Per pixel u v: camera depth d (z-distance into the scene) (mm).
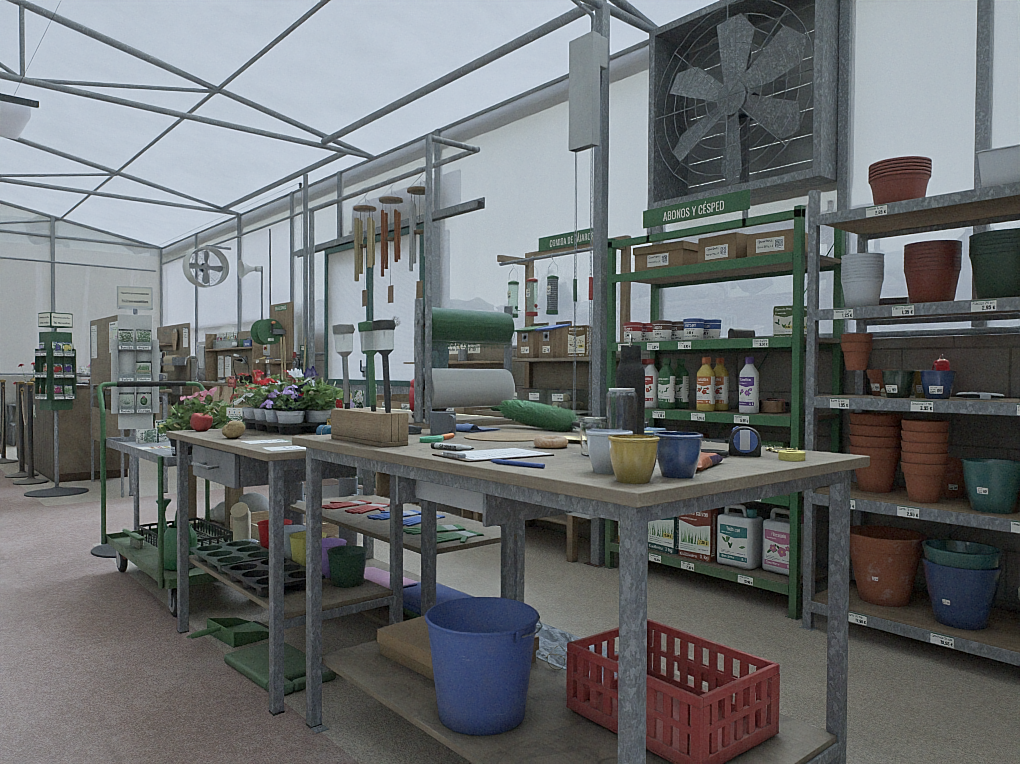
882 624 2770
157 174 8180
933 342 3079
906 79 3245
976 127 3017
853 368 2947
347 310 6828
